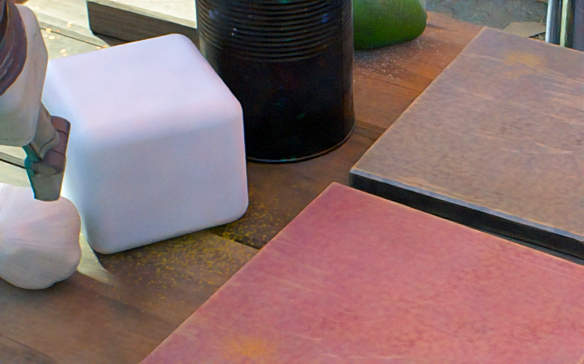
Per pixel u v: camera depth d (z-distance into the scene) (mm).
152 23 1123
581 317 906
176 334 872
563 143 1046
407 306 904
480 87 1095
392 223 965
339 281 918
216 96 928
